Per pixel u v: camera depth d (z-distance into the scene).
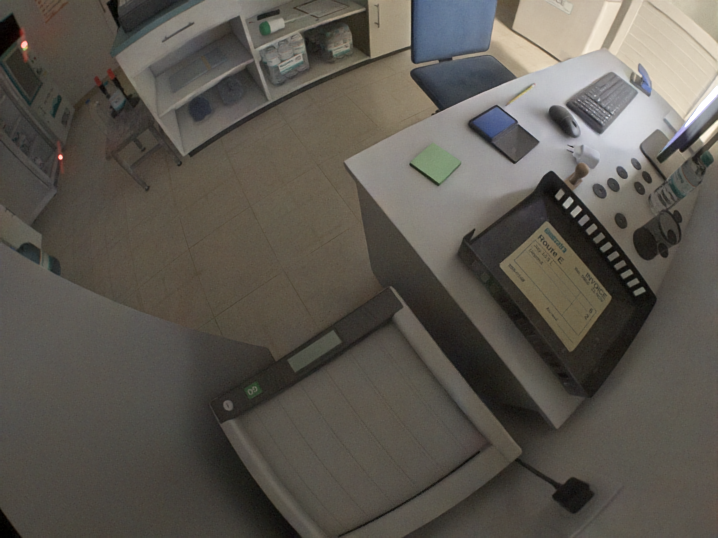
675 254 0.533
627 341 0.406
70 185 1.496
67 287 0.256
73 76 1.666
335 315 1.192
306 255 1.298
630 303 0.482
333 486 0.347
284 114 1.671
